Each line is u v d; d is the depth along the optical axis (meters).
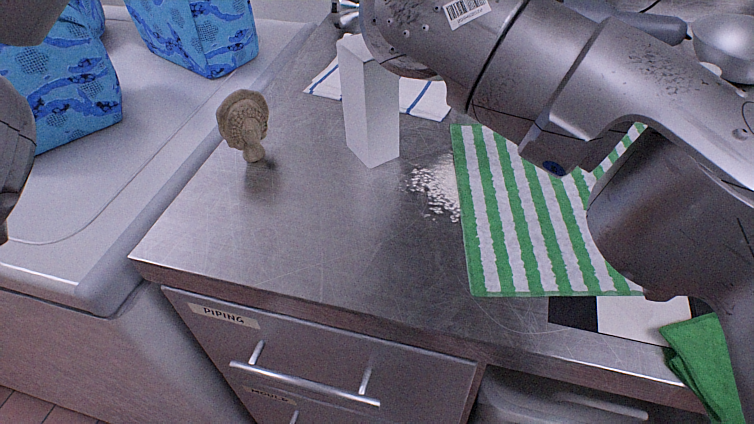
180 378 0.655
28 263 0.493
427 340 0.400
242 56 0.764
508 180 0.501
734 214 0.144
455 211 0.475
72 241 0.514
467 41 0.173
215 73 0.745
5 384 1.164
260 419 0.779
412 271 0.424
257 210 0.484
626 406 0.537
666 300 0.191
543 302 0.397
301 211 0.481
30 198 0.565
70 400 1.039
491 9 0.170
